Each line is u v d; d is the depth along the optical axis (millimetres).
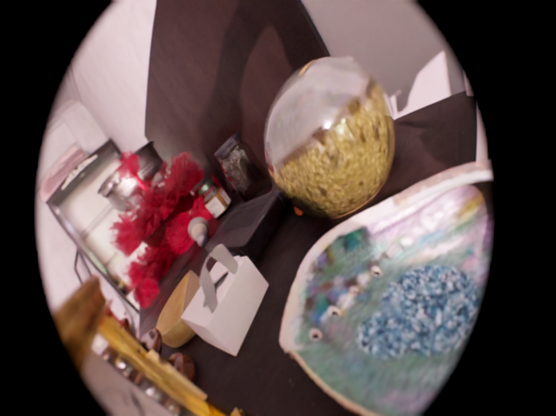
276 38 382
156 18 554
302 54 370
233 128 644
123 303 2502
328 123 165
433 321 92
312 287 136
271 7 349
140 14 611
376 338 101
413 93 311
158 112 942
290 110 181
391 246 133
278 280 219
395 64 303
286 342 116
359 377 88
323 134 167
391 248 133
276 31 373
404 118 264
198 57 550
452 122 185
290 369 137
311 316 124
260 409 130
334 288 133
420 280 111
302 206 220
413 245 125
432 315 95
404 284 116
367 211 144
